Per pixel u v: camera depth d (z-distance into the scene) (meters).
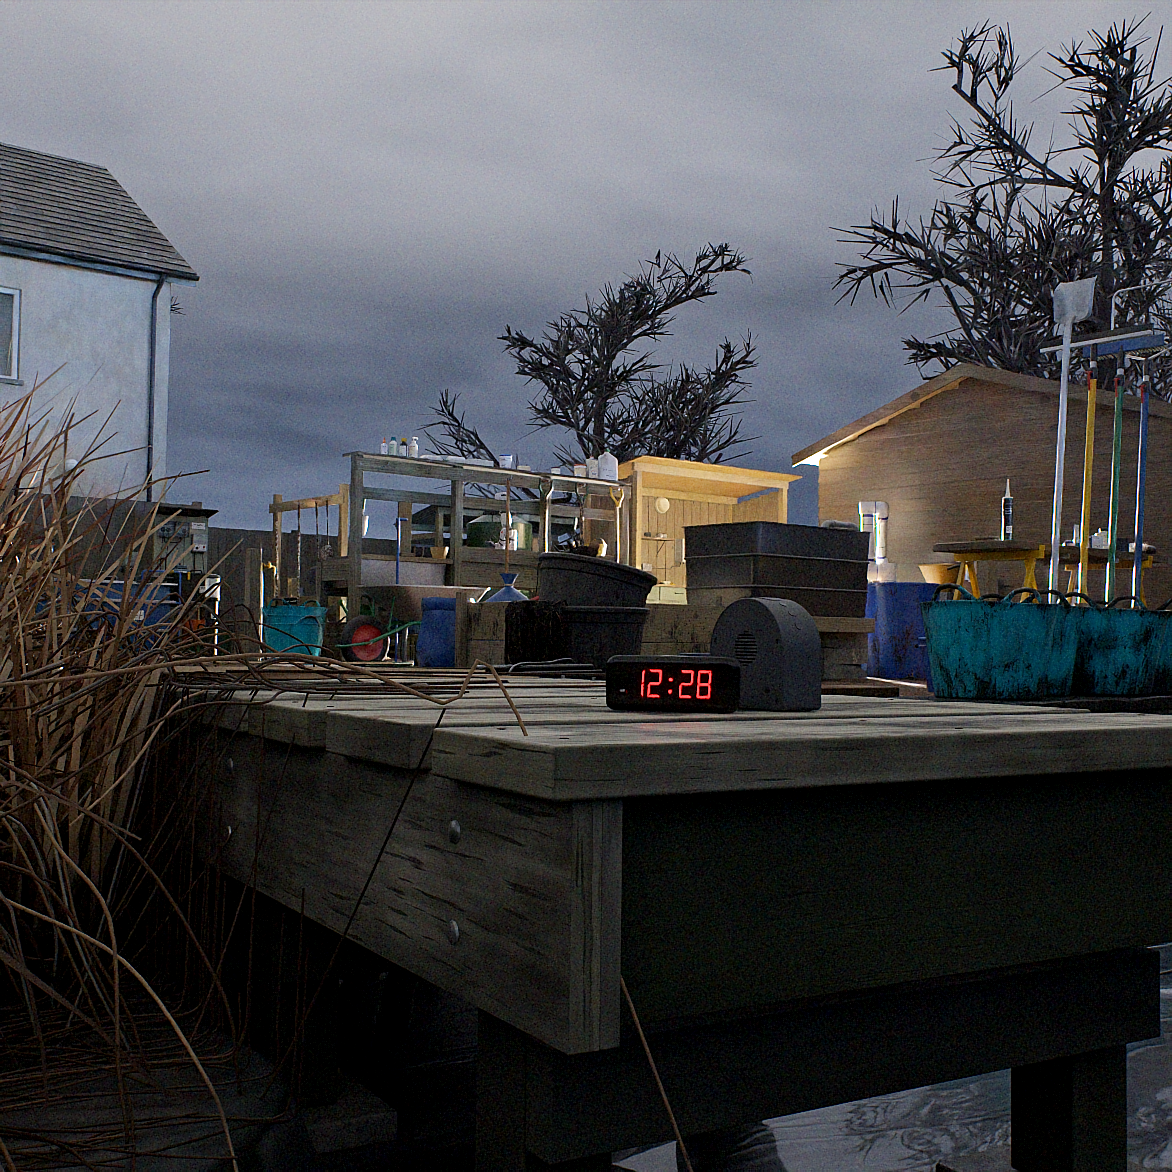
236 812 1.809
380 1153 1.776
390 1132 1.822
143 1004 1.688
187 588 14.636
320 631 10.003
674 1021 1.262
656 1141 1.227
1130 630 5.115
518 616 4.346
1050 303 27.945
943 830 1.308
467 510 21.207
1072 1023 1.510
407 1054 2.206
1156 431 11.430
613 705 1.560
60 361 18.084
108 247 18.594
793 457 14.241
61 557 1.996
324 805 1.527
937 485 13.099
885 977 1.264
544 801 1.099
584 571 4.334
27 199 19.032
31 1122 1.277
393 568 10.711
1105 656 5.145
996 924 1.340
